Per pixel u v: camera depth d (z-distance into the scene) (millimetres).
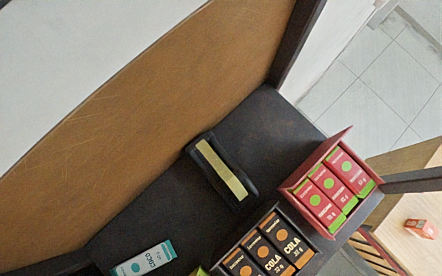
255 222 376
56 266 364
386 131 2012
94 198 323
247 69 386
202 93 324
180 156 495
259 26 293
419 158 1170
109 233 467
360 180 442
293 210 475
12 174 166
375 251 1183
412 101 2069
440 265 938
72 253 424
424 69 2136
